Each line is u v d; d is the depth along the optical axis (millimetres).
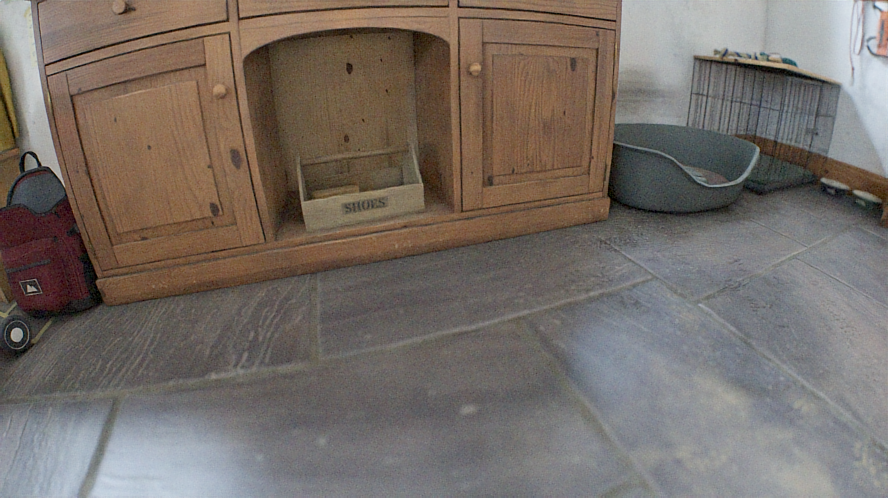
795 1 1637
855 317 705
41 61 509
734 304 816
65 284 677
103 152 662
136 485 379
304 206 945
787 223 1262
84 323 702
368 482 460
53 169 915
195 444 474
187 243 827
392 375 657
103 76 599
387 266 1018
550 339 746
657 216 1327
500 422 564
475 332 773
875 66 1303
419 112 1304
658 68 1705
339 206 986
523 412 582
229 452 473
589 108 1112
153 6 592
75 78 567
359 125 1301
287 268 947
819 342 654
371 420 562
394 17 814
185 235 818
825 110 1662
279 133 1206
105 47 603
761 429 491
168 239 802
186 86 698
